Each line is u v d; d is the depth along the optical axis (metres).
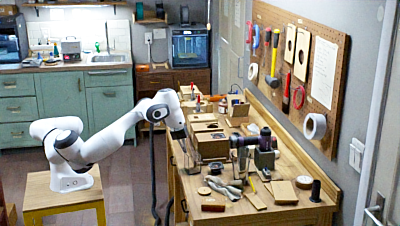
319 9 1.945
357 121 1.685
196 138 2.197
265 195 1.915
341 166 1.835
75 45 4.079
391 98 1.463
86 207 2.202
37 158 4.144
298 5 2.170
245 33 3.130
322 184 1.959
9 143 4.111
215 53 4.319
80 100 4.097
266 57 2.625
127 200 3.463
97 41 4.404
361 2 1.604
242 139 2.056
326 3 1.875
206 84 4.428
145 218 3.236
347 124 1.763
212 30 4.256
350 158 1.721
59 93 4.038
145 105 1.985
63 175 2.247
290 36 2.197
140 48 4.590
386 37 1.444
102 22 4.423
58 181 2.245
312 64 1.992
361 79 1.637
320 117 1.864
